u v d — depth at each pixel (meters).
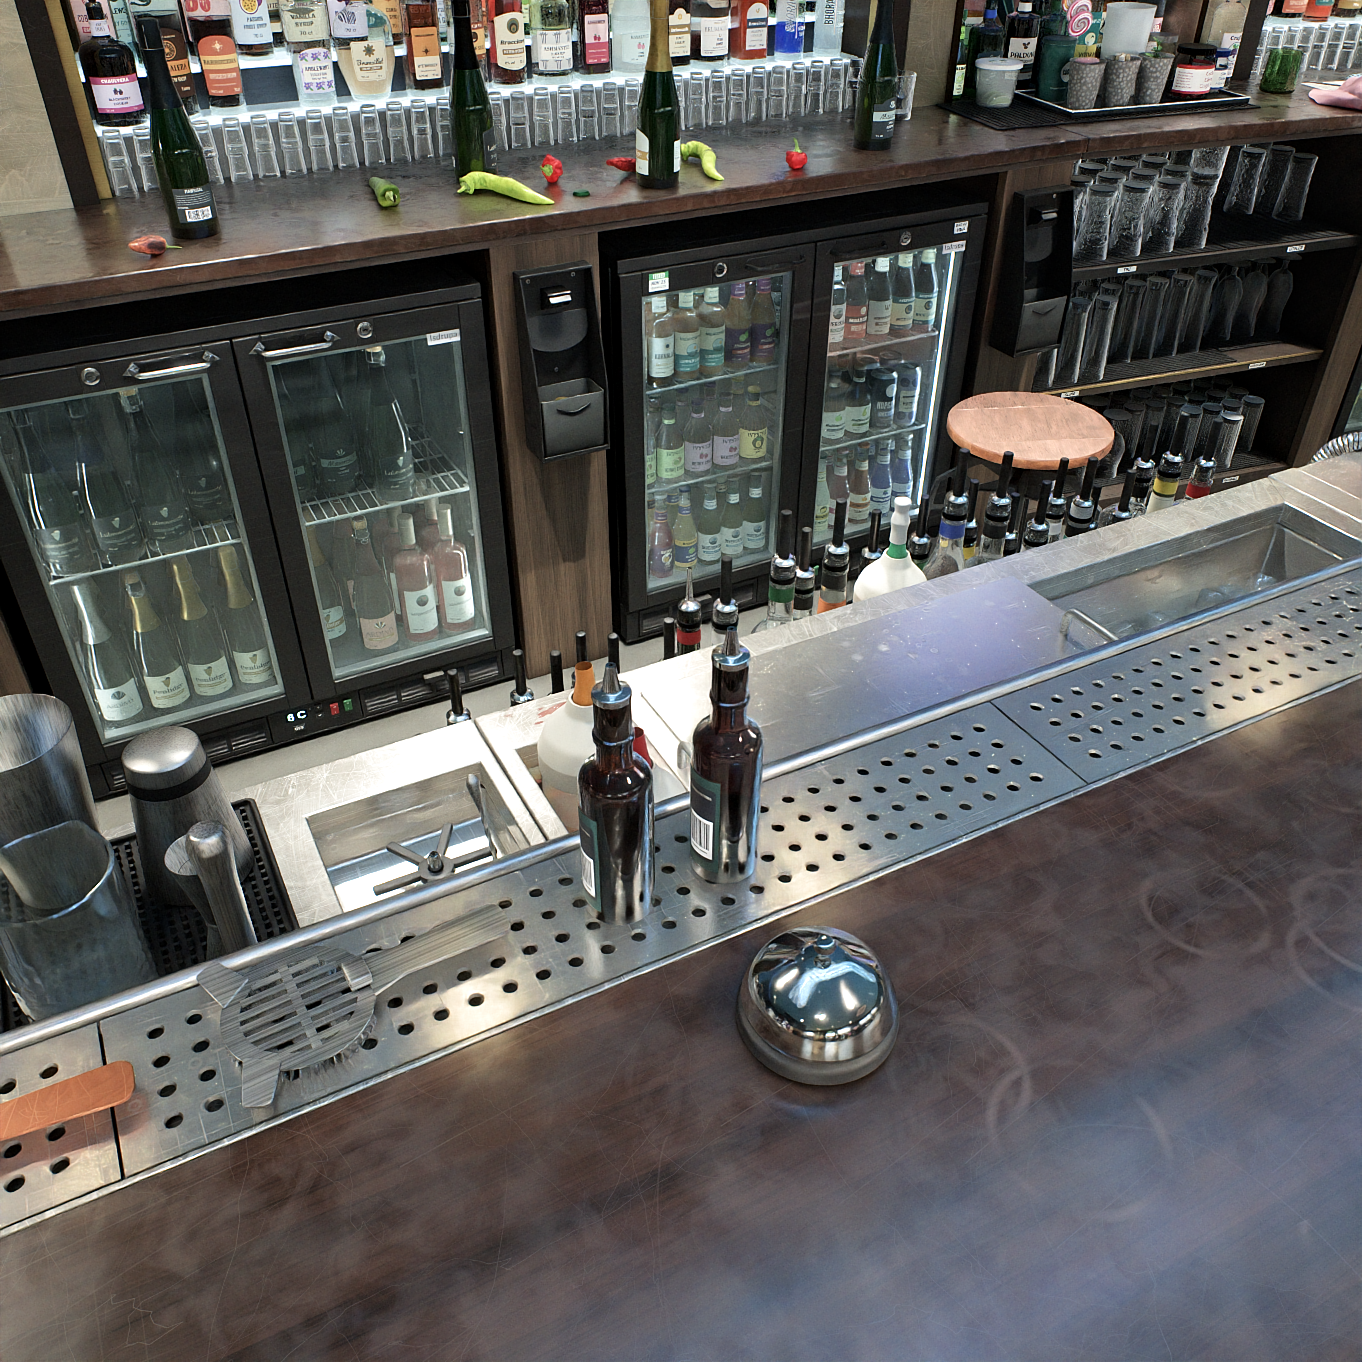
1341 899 0.698
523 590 2.569
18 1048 0.615
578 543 2.570
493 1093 0.593
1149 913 0.689
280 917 0.938
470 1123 0.579
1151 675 0.877
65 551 2.138
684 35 2.596
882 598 1.327
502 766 1.100
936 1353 0.494
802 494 2.797
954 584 1.351
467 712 1.384
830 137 2.592
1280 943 0.671
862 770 0.830
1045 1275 0.520
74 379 1.928
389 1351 0.495
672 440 2.552
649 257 2.296
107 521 2.143
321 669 2.437
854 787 0.778
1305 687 0.865
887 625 1.273
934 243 2.588
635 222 2.217
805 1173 0.559
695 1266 0.523
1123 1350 0.495
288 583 2.300
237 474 2.138
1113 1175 0.558
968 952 0.665
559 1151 0.568
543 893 0.702
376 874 1.080
